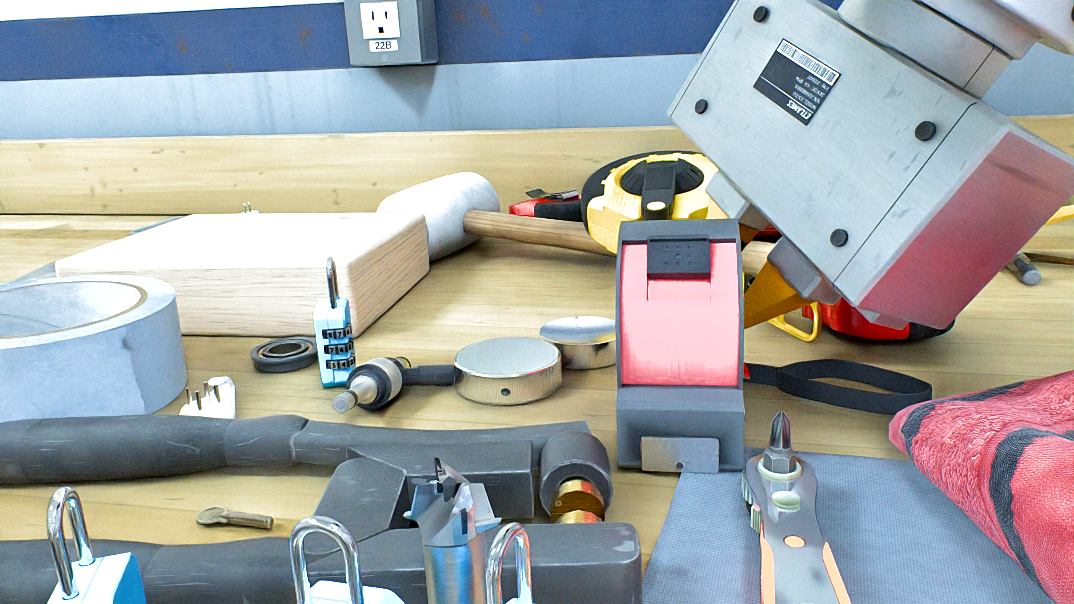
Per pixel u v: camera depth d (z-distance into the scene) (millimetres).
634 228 303
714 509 264
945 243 255
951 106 244
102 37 825
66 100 856
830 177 276
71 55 839
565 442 266
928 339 406
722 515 261
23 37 845
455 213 592
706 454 282
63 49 839
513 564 209
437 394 367
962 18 255
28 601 213
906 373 367
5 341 322
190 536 265
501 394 349
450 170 755
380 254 474
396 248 501
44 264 651
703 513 262
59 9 826
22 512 285
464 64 750
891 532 248
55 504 172
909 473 280
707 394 282
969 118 239
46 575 215
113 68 833
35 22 837
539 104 746
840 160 274
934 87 250
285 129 810
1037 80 651
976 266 269
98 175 842
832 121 279
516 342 385
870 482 275
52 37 838
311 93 792
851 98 274
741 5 326
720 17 689
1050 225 627
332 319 366
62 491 175
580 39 720
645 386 289
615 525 223
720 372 282
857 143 269
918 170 249
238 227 532
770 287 315
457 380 363
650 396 285
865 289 258
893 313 271
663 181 508
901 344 401
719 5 686
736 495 271
